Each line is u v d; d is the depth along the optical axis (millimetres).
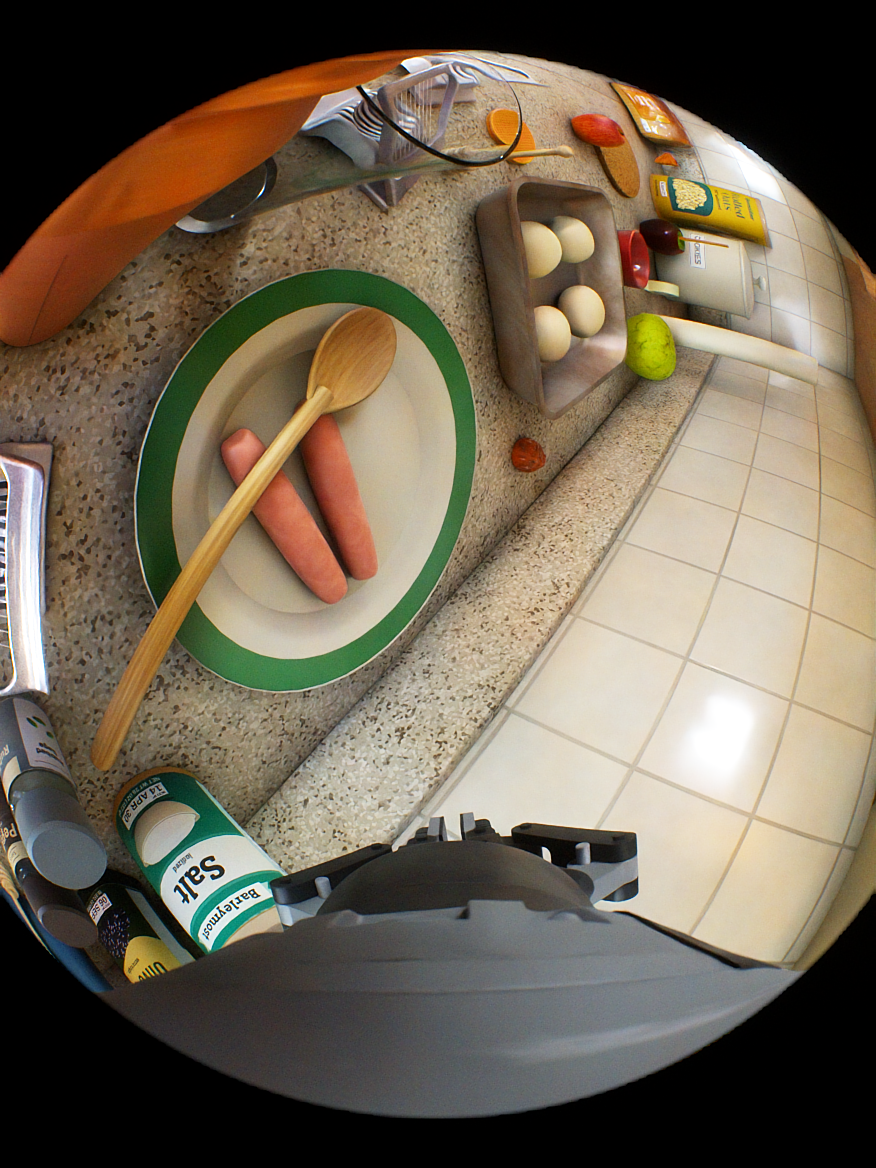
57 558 185
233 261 202
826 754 274
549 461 545
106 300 156
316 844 322
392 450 344
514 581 466
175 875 199
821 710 302
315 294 233
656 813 297
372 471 335
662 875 263
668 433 590
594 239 432
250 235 201
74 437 174
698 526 481
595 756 342
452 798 345
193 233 174
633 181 505
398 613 385
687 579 436
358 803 342
